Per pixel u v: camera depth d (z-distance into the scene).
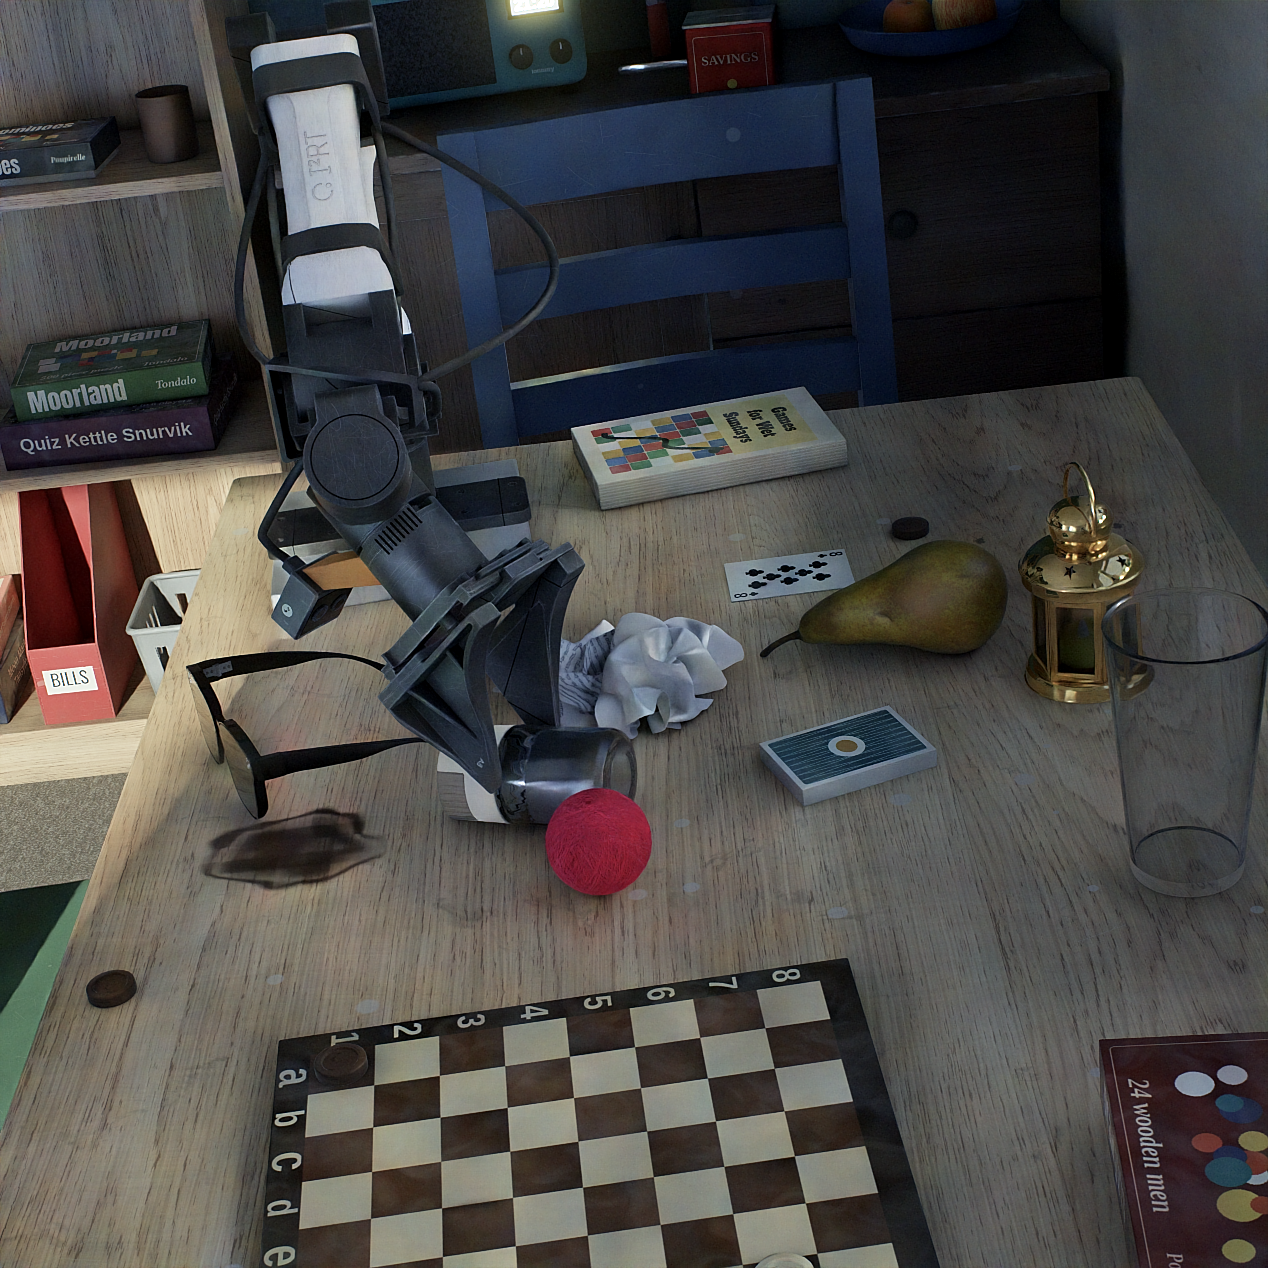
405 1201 1.058
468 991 1.215
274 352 2.781
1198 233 2.266
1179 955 1.171
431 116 2.695
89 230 2.976
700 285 2.173
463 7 2.641
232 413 2.957
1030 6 2.844
